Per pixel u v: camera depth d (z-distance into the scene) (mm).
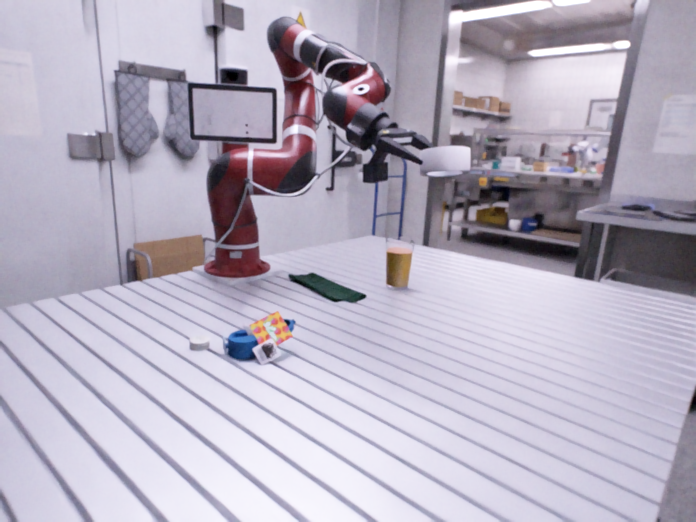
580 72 9295
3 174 1742
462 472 628
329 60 1250
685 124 2467
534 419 758
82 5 1924
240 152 1284
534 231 5191
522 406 794
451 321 1159
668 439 726
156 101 2222
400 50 3520
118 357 903
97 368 859
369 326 1104
